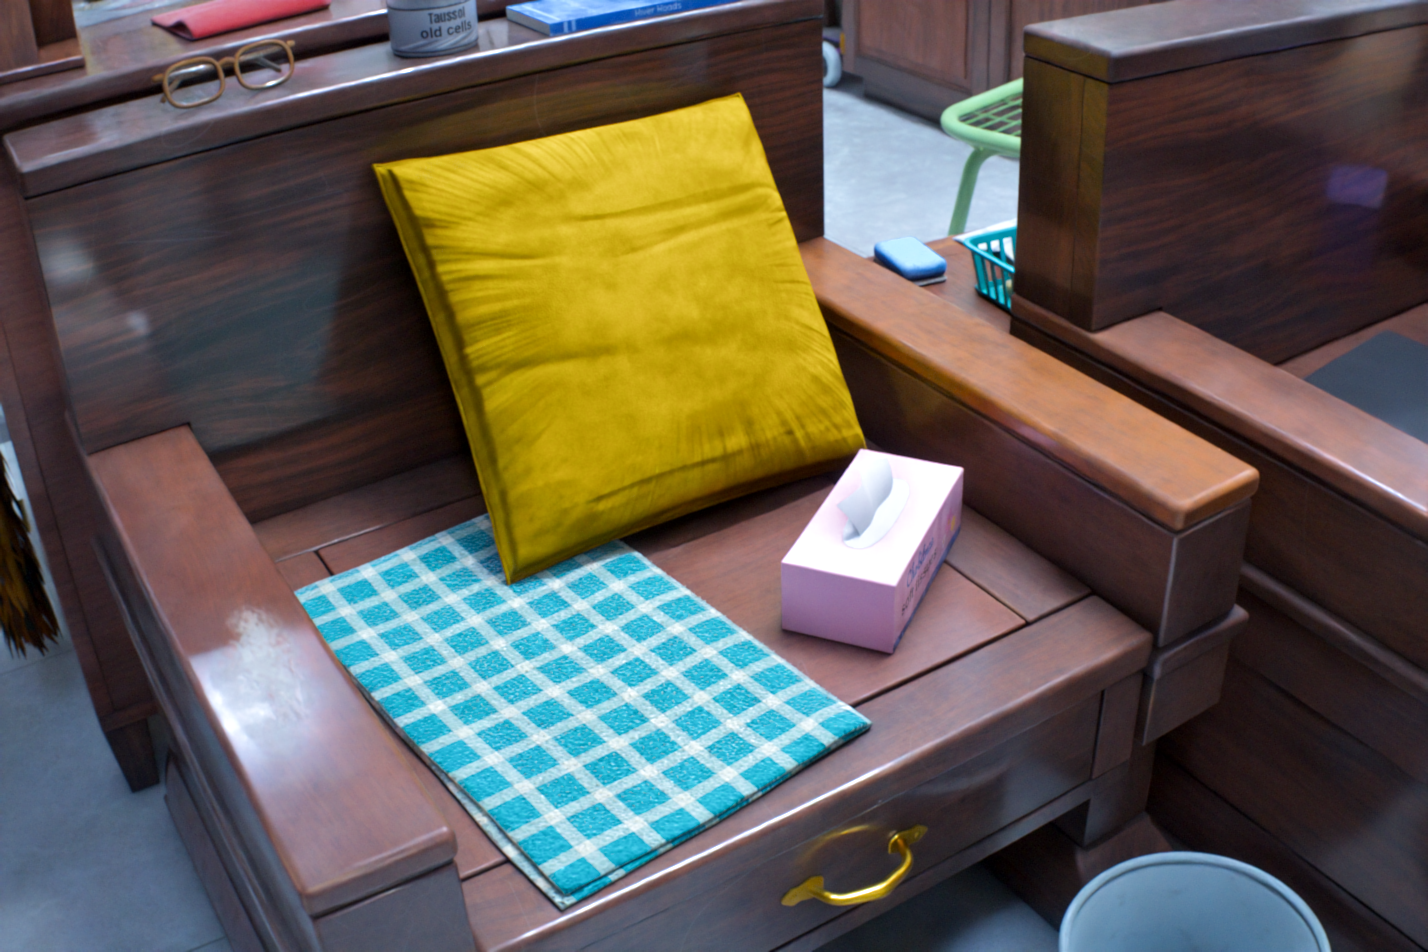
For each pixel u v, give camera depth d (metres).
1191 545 1.167
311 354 1.344
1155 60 1.290
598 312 1.260
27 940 1.429
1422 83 1.548
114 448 1.269
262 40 1.346
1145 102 1.311
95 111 1.237
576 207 1.280
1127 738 1.257
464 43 1.314
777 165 1.544
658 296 1.285
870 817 1.098
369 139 1.288
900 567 1.176
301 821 0.867
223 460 1.338
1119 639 1.192
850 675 1.168
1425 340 1.644
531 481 1.248
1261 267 1.510
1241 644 1.344
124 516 1.171
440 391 1.437
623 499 1.278
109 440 1.266
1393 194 1.600
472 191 1.266
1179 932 1.224
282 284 1.299
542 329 1.247
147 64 1.294
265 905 0.992
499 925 0.952
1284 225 1.504
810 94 1.528
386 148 1.300
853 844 1.101
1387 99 1.522
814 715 1.107
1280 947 1.158
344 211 1.304
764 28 1.465
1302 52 1.407
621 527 1.302
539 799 1.042
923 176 3.257
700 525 1.359
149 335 1.248
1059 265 1.410
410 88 1.284
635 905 0.984
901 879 1.096
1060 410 1.271
